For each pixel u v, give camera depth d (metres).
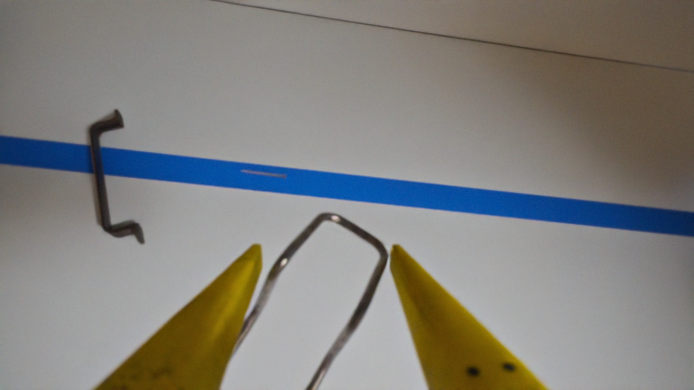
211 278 0.346
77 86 0.428
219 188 0.389
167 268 0.346
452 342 0.082
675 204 0.445
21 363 0.300
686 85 0.547
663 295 0.389
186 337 0.081
